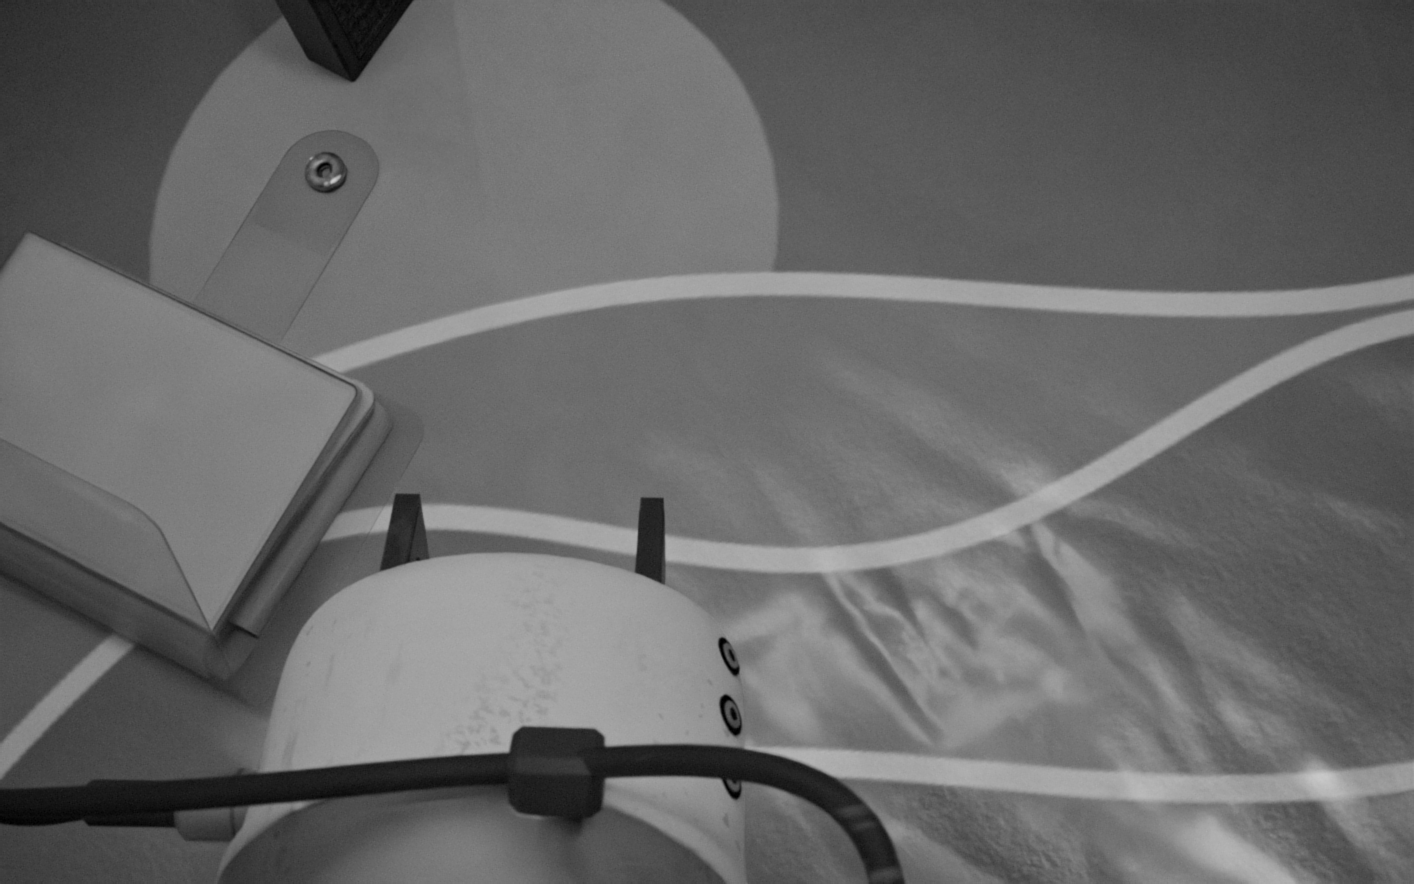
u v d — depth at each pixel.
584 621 0.275
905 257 0.503
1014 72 0.519
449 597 0.277
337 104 0.531
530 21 0.535
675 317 0.503
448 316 0.508
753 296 0.503
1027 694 0.463
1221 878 0.446
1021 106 0.515
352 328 0.509
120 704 0.480
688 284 0.505
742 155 0.517
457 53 0.534
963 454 0.484
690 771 0.223
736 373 0.496
